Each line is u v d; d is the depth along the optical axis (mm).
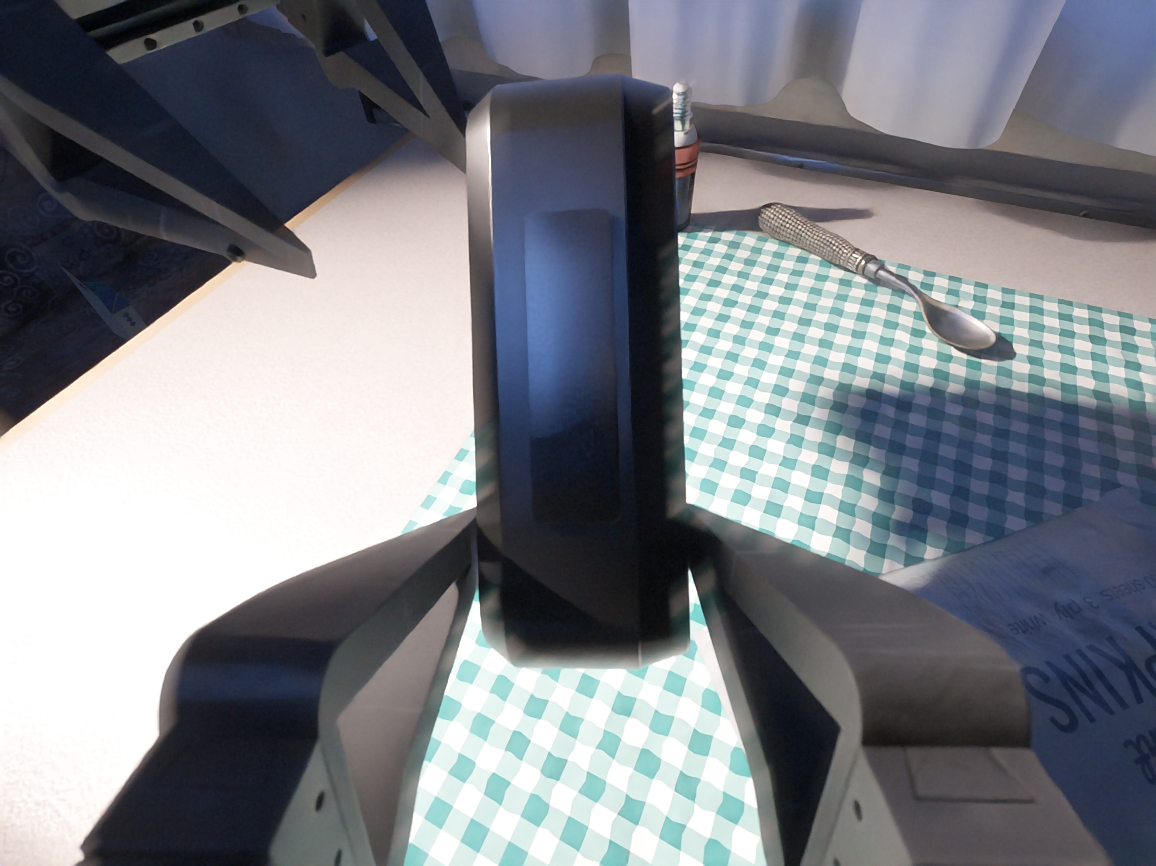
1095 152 390
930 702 66
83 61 120
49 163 148
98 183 142
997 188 455
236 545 292
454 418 337
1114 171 416
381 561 100
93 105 120
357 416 342
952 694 66
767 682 106
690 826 210
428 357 369
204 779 64
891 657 69
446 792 220
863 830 66
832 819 74
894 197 455
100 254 877
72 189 144
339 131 717
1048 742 205
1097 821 193
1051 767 201
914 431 313
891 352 349
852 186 467
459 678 246
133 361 381
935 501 286
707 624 125
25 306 813
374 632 81
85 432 345
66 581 285
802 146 495
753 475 300
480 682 245
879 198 455
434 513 297
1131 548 255
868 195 458
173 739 68
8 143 142
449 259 434
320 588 88
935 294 380
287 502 307
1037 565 250
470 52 534
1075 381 329
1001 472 295
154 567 287
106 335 800
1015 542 261
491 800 218
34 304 822
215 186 129
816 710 102
